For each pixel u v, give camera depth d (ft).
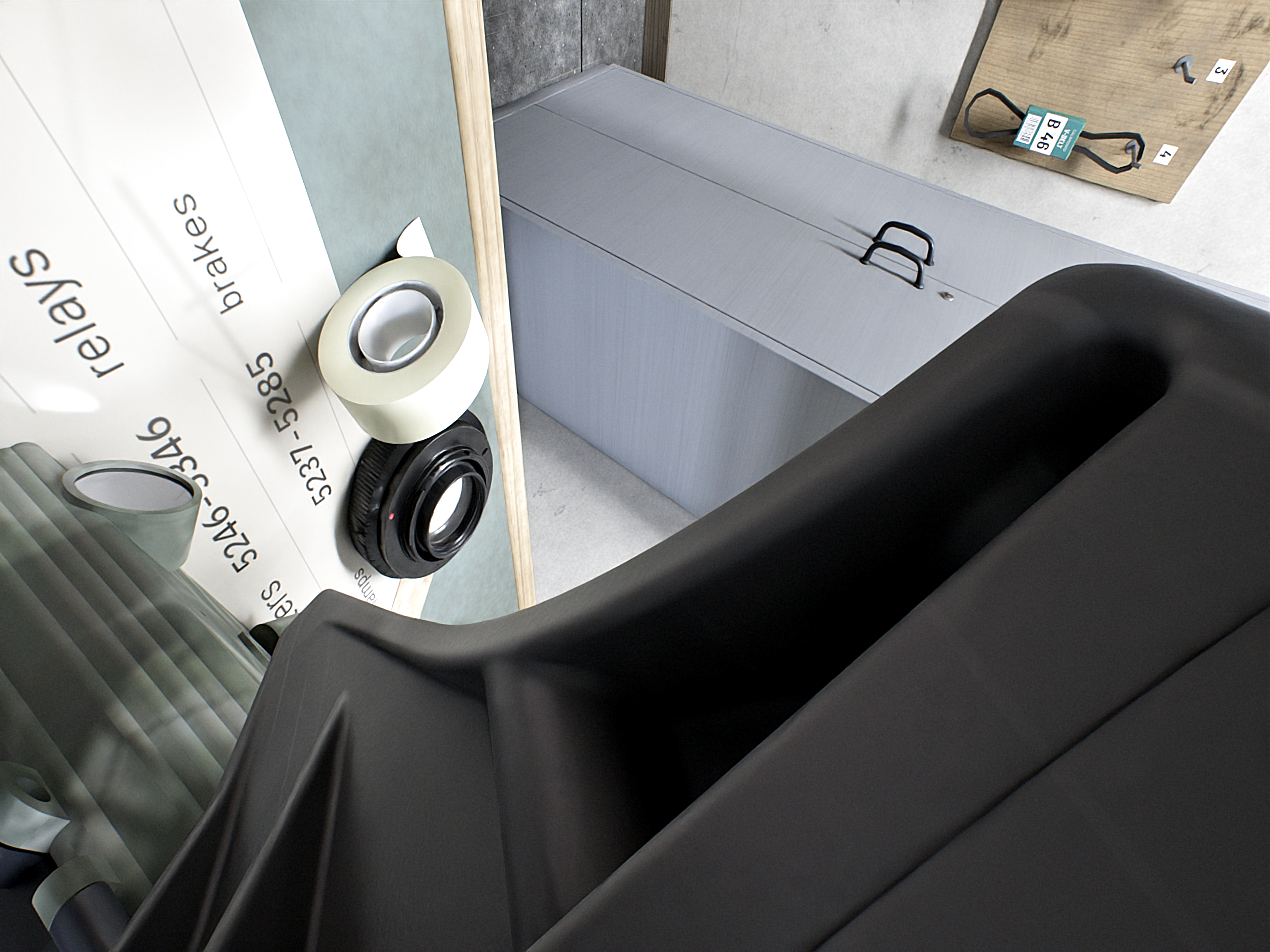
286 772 0.240
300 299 0.606
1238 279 4.331
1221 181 4.143
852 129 5.287
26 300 0.434
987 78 4.520
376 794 0.197
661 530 3.866
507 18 4.404
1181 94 4.013
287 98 0.529
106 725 0.338
